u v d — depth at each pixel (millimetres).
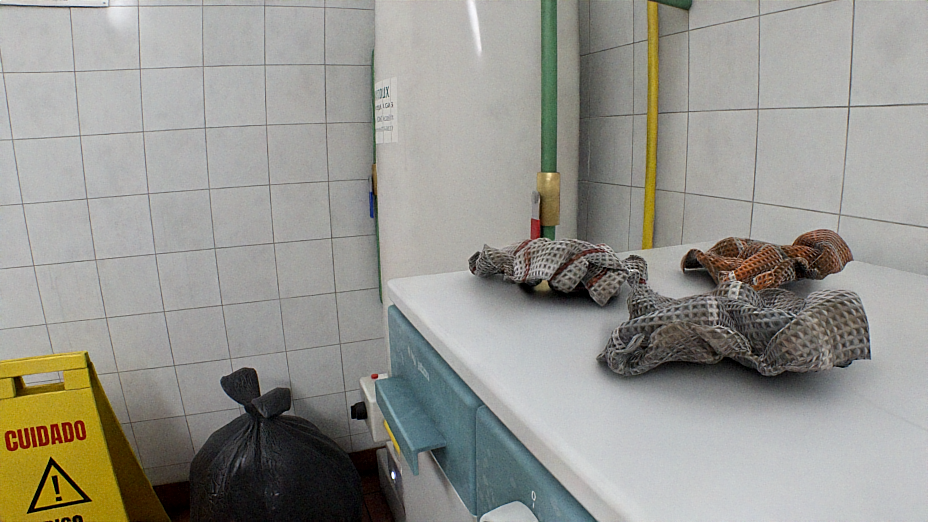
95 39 920
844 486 159
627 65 955
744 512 152
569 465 195
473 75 791
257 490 896
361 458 1397
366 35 1181
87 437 854
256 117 1112
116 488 872
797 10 601
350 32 1163
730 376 258
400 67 834
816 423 203
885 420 199
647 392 246
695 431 207
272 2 1069
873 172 540
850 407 213
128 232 1033
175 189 1064
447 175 833
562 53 846
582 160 1137
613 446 200
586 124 1107
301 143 1171
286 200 1183
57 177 941
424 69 808
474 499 307
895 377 240
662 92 877
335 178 1224
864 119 541
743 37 694
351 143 1223
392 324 460
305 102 1154
